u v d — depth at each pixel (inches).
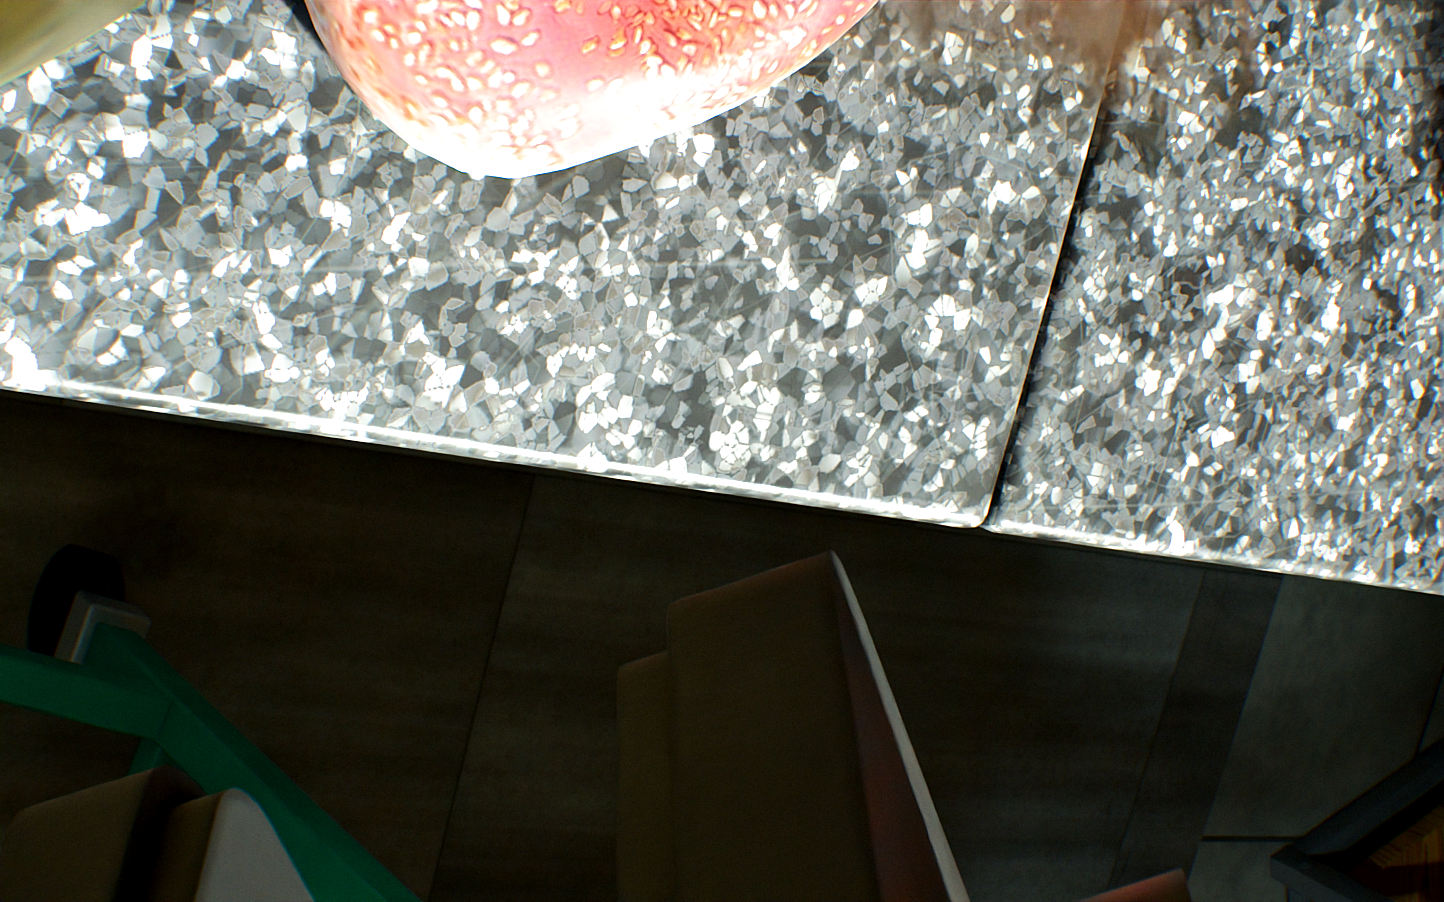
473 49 10.27
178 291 10.69
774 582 2.67
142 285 10.58
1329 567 16.02
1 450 47.47
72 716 41.36
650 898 2.31
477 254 11.55
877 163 12.80
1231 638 71.24
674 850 2.28
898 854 2.38
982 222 13.34
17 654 40.75
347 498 52.53
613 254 12.00
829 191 12.67
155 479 49.69
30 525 48.29
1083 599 66.94
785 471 13.02
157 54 10.31
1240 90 14.26
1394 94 15.11
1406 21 15.00
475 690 55.90
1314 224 14.98
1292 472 15.50
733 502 58.78
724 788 2.35
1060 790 68.63
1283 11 14.30
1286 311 15.04
